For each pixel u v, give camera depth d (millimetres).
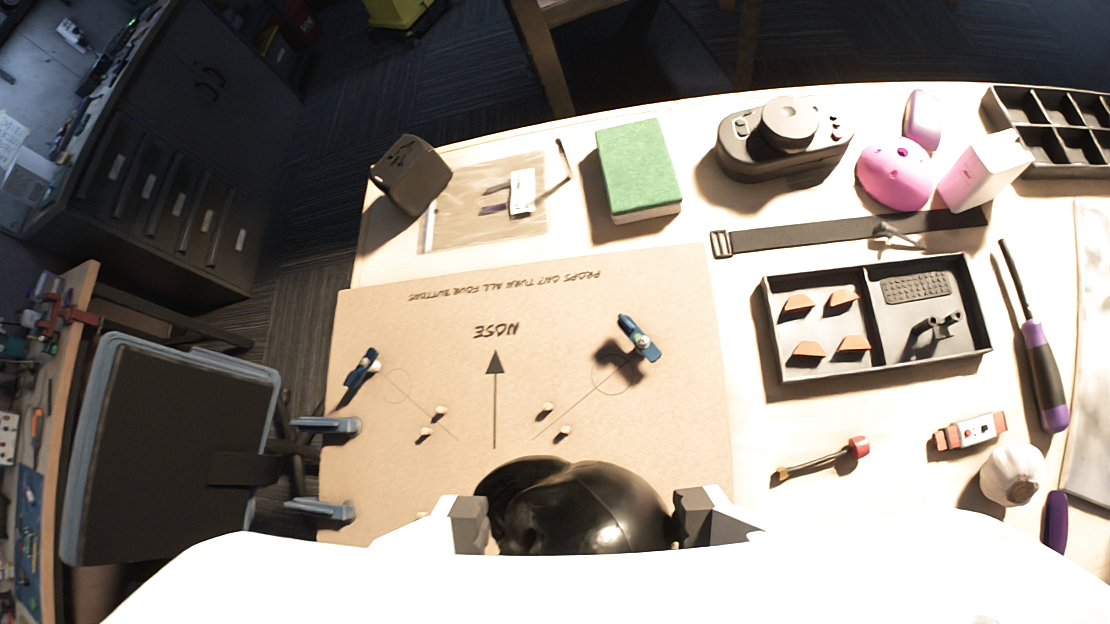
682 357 308
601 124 416
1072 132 234
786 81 1294
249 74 1743
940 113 289
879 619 52
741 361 310
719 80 1152
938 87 313
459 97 1729
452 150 467
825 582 65
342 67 2125
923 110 295
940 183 282
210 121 1548
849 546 73
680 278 326
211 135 1557
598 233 380
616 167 367
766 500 274
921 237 287
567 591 76
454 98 1737
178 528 678
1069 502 181
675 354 310
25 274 1123
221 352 1724
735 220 344
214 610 66
